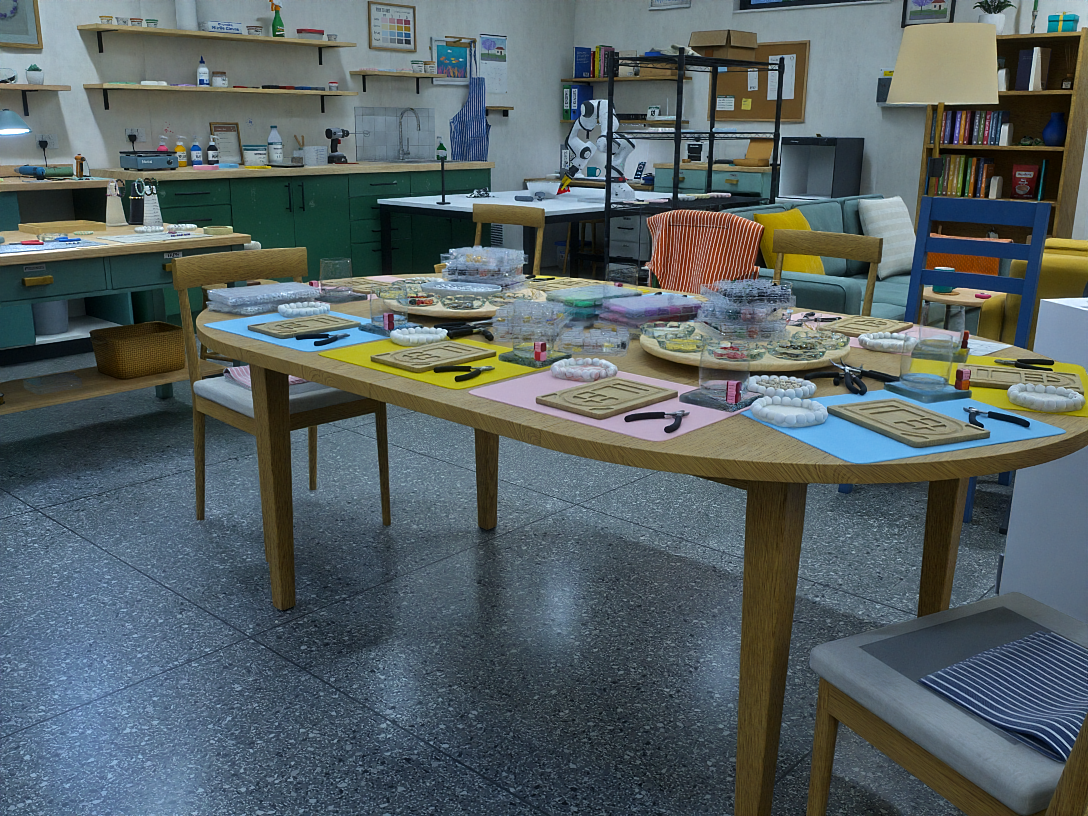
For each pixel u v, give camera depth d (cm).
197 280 298.1
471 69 751.9
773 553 151.4
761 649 156.7
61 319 526.5
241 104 628.4
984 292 422.0
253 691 219.3
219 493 335.1
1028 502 232.9
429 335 210.4
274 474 243.5
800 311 245.6
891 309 437.8
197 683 222.3
